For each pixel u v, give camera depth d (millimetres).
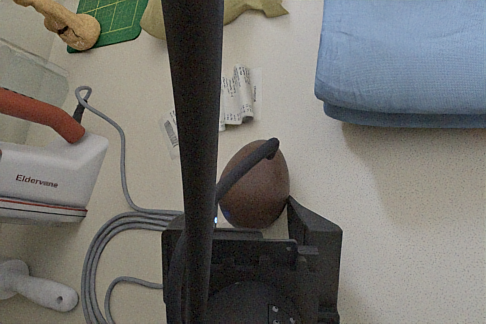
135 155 399
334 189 266
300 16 322
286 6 333
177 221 204
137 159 396
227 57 359
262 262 174
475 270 208
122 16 479
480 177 218
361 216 251
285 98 309
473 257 210
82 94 492
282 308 160
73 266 412
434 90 201
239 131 328
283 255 179
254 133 318
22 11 545
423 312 217
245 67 328
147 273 347
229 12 358
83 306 379
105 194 412
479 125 213
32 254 464
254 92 329
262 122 316
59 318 403
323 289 200
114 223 384
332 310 198
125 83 443
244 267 178
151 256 350
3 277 418
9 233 509
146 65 429
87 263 396
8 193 357
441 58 201
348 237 252
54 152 433
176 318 93
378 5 222
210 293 179
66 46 552
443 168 230
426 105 204
